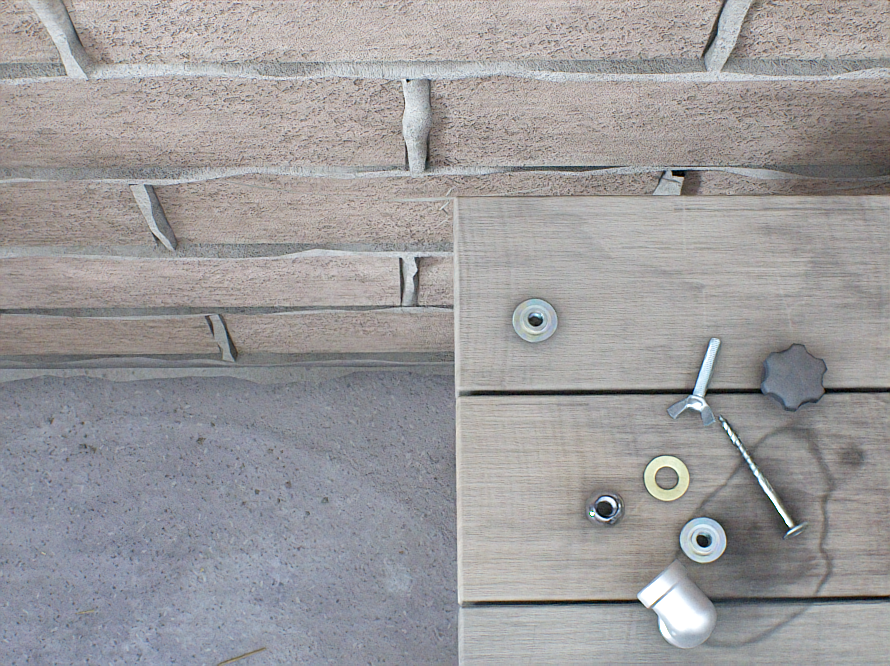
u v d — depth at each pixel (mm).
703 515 1137
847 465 1147
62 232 1515
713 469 1144
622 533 1133
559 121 1275
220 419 1996
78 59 1137
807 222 1186
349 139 1306
